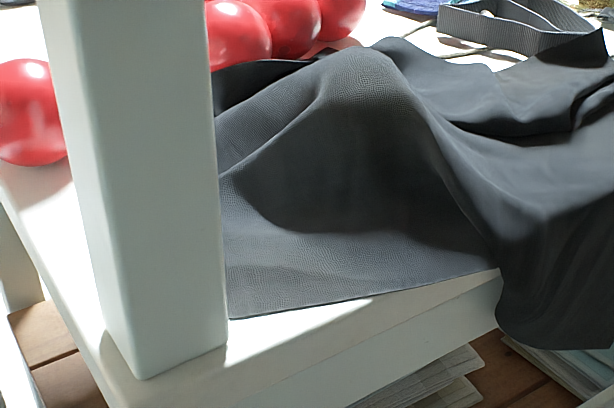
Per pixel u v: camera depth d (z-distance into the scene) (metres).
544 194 0.424
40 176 0.440
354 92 0.391
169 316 0.296
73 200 0.419
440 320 0.435
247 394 0.334
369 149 0.398
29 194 0.424
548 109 0.477
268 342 0.329
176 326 0.301
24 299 0.904
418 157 0.407
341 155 0.398
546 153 0.467
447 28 0.621
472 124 0.476
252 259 0.370
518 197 0.416
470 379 0.810
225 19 0.487
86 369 0.815
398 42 0.567
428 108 0.434
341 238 0.386
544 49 0.574
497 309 0.446
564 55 0.571
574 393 0.787
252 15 0.498
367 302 0.353
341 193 0.406
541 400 0.786
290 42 0.540
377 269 0.369
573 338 0.494
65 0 0.215
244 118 0.441
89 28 0.220
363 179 0.404
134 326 0.289
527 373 0.818
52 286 0.368
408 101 0.390
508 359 0.835
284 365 0.338
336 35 0.596
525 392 0.803
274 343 0.329
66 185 0.432
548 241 0.407
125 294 0.279
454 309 0.437
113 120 0.239
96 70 0.227
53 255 0.378
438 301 0.385
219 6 0.494
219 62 0.489
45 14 0.241
